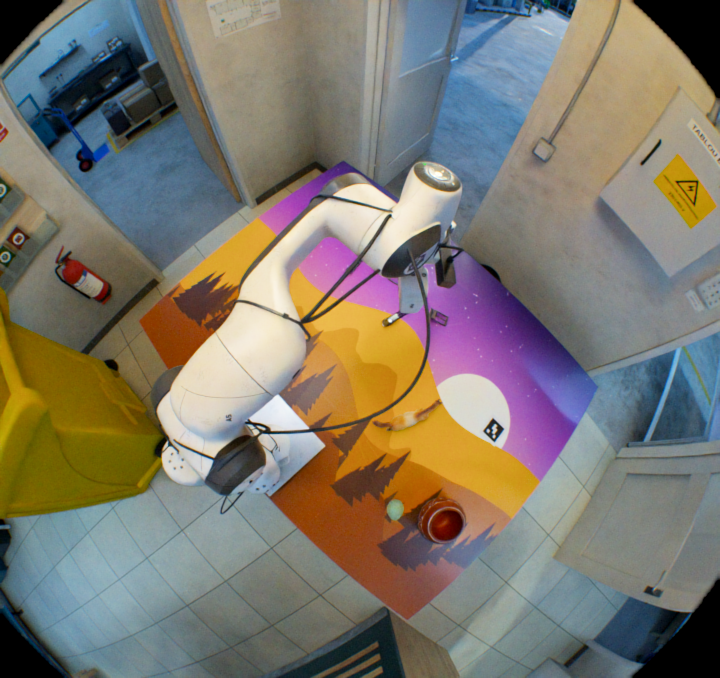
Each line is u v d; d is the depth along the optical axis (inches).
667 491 38.38
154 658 46.07
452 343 45.21
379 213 14.62
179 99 64.14
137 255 68.66
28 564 49.34
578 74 21.53
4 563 43.00
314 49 50.97
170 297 47.48
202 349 12.74
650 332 37.57
